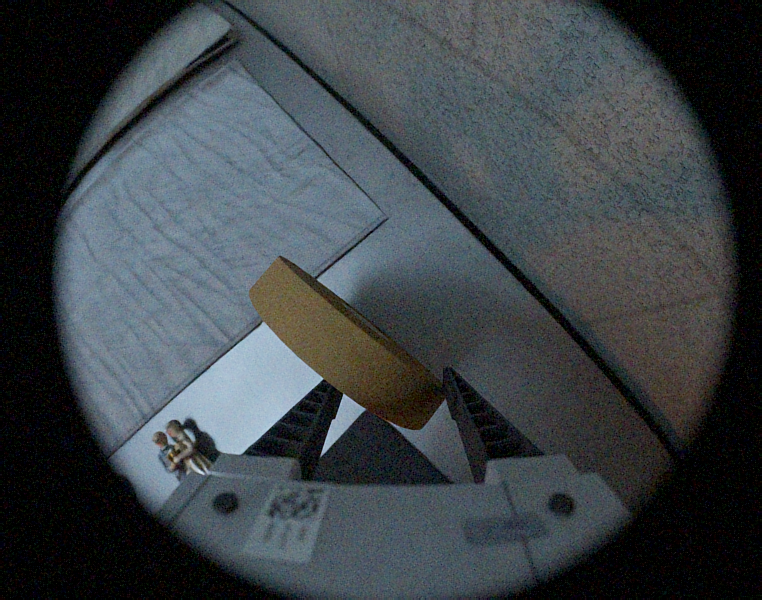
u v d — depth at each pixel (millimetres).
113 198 371
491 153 234
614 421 256
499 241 328
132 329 319
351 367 144
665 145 116
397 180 337
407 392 155
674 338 187
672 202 131
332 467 267
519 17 131
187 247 338
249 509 63
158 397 297
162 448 267
